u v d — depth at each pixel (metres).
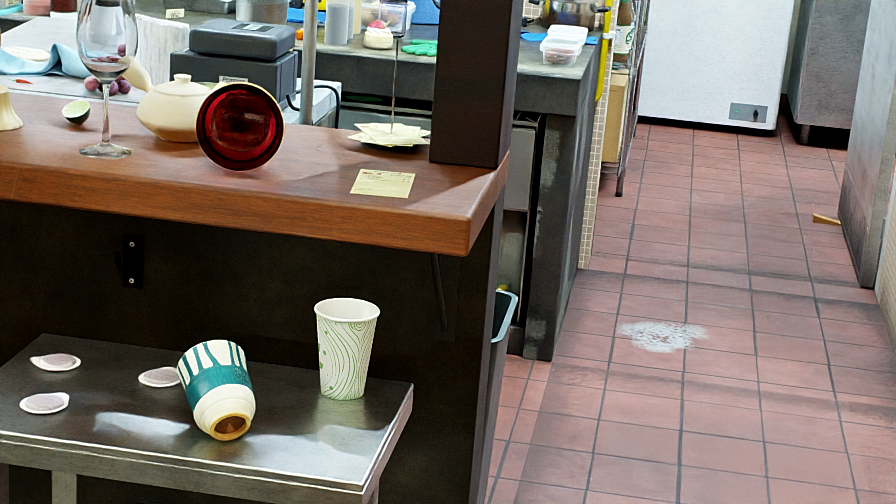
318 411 1.818
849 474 3.523
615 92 5.691
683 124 7.112
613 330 4.337
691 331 4.379
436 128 2.125
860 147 5.301
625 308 4.529
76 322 2.341
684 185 6.005
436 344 2.252
